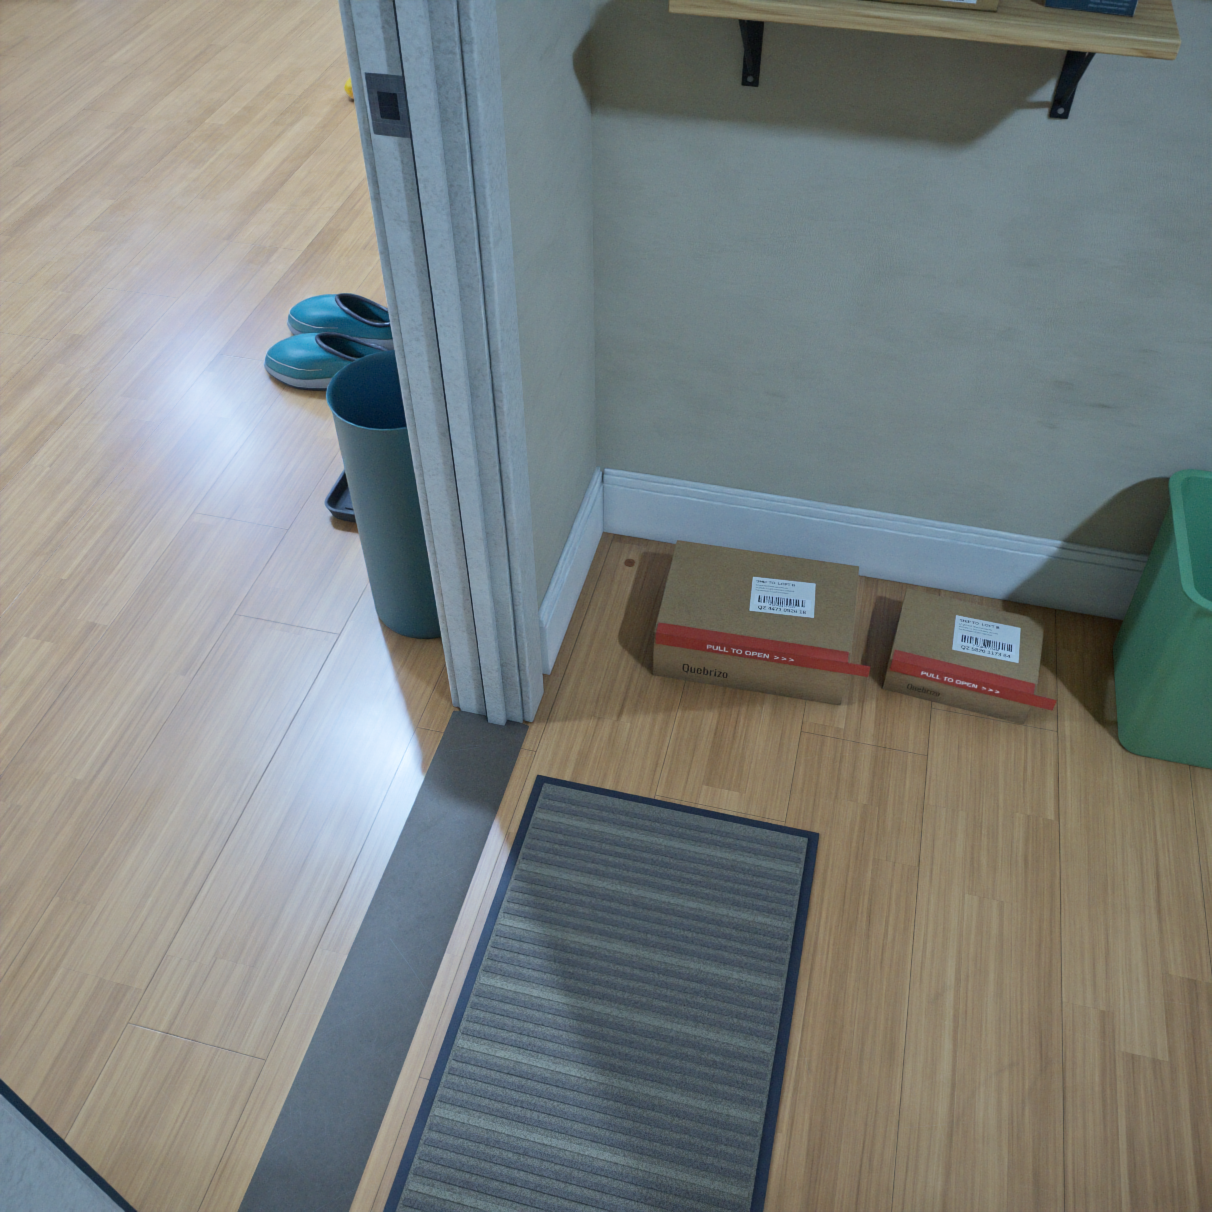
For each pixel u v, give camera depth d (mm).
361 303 2459
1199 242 1460
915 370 1697
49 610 1950
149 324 2541
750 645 1748
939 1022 1454
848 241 1578
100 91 3388
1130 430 1679
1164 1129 1362
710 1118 1367
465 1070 1408
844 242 1581
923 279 1591
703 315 1719
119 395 2363
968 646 1786
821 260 1609
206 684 1837
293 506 2126
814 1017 1460
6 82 3440
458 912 1562
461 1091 1390
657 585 1983
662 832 1637
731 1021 1450
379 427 1784
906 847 1628
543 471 1631
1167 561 1631
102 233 2816
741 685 1818
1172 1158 1339
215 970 1506
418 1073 1413
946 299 1604
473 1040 1434
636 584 1985
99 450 2241
